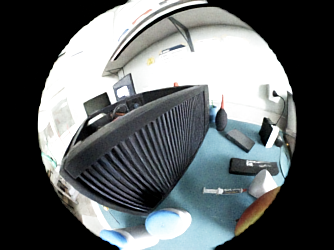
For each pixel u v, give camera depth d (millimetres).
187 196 135
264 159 113
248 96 268
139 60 560
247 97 274
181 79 471
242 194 84
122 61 558
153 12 80
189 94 131
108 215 79
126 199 66
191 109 157
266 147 138
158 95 405
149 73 585
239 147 203
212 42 226
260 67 129
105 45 504
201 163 205
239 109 322
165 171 121
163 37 330
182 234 53
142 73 626
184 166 186
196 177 173
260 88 191
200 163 206
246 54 149
